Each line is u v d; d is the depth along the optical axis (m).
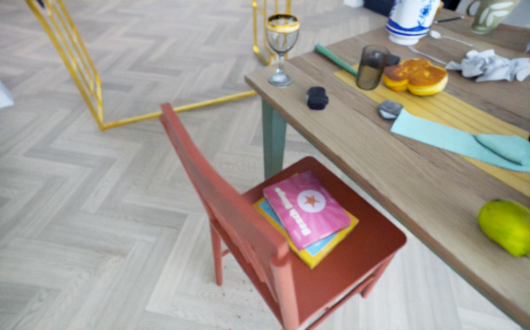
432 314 1.143
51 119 1.958
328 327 1.114
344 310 1.153
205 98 2.108
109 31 2.850
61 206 1.493
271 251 0.394
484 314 1.148
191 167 0.512
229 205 0.431
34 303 1.188
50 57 2.507
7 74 2.312
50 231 1.398
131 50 2.592
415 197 0.579
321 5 3.244
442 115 0.746
